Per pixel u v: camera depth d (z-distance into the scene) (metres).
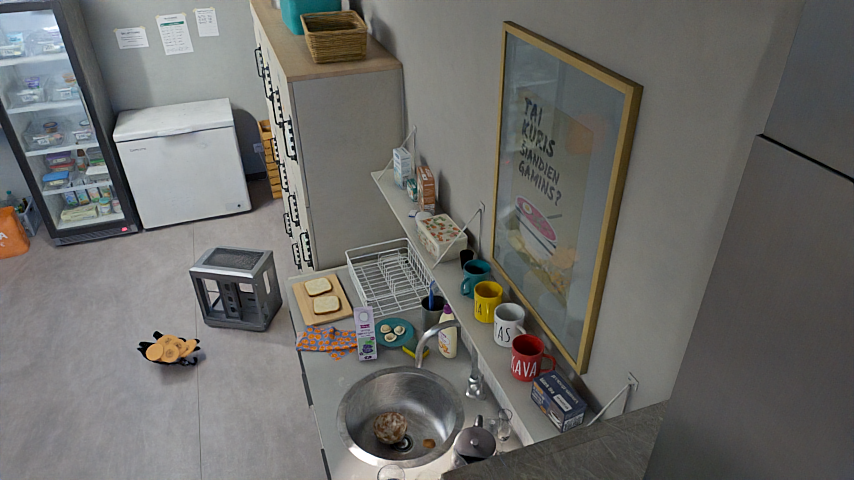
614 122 1.074
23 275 4.196
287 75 2.226
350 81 2.301
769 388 0.561
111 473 2.822
